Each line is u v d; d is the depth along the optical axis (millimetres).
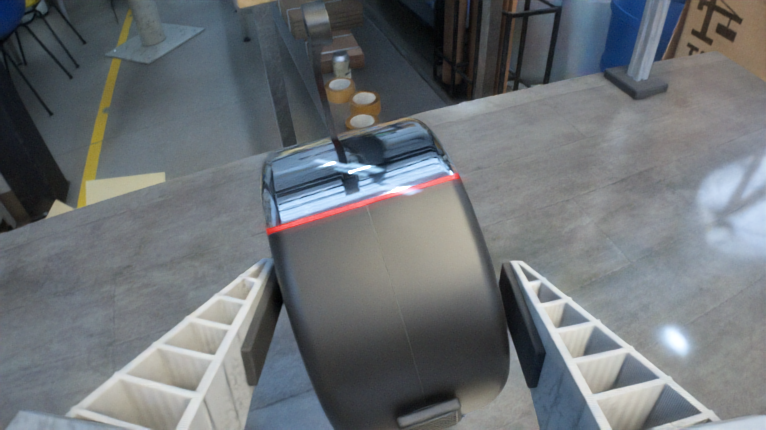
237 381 79
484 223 378
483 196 401
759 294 310
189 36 2634
